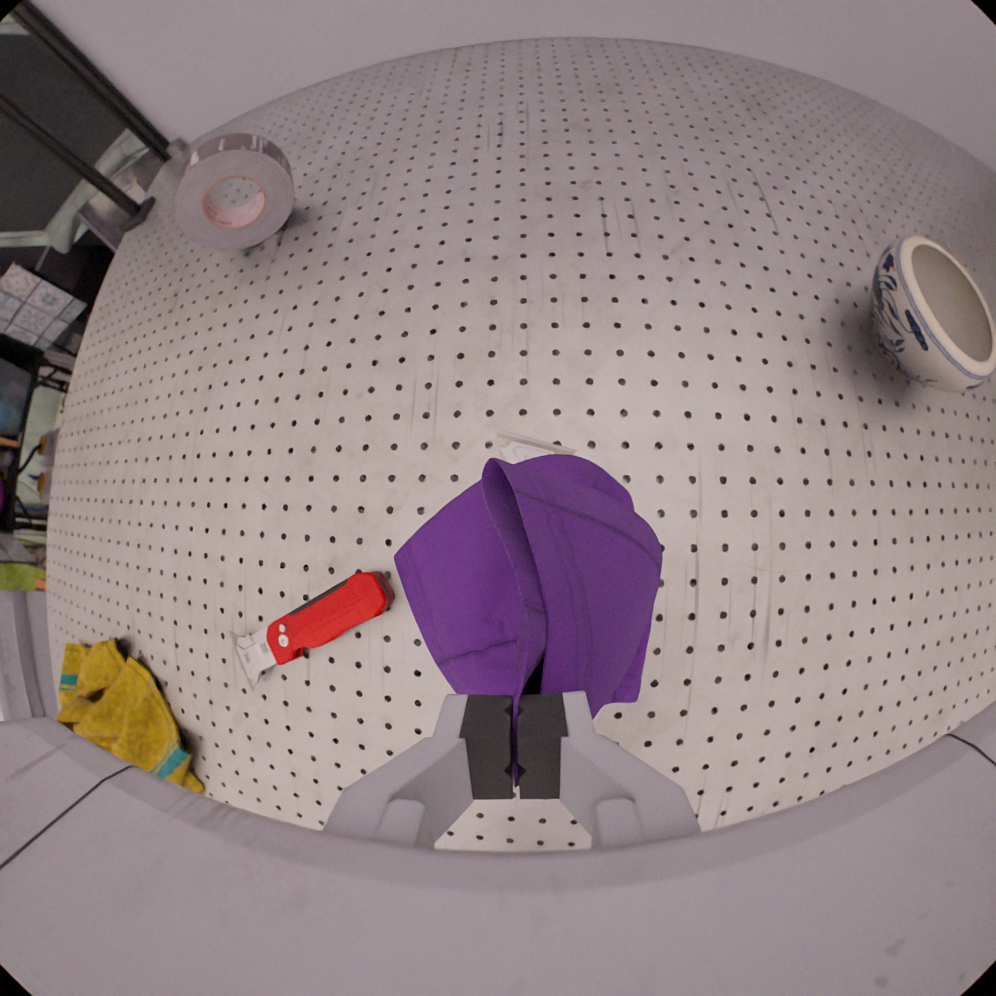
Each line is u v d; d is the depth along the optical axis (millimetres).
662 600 266
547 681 93
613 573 154
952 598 218
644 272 299
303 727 291
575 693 77
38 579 1325
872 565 240
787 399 269
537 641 96
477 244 324
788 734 234
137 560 342
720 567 262
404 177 352
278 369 338
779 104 305
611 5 297
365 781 52
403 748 277
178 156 473
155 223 436
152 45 228
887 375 254
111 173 933
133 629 333
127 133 832
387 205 348
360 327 329
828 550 249
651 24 317
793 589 251
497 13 330
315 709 291
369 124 380
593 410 292
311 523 312
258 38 306
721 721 246
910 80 197
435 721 277
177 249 405
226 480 332
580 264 307
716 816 233
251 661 289
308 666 297
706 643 257
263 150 268
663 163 312
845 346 264
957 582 218
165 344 376
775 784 229
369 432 314
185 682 314
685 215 301
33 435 1347
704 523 268
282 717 295
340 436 317
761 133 302
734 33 289
